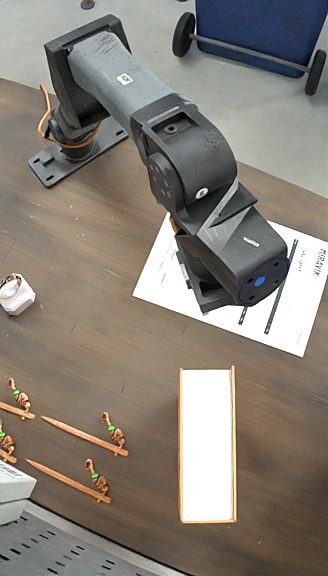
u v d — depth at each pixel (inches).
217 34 80.97
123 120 19.85
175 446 33.04
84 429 33.30
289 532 31.30
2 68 85.75
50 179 38.31
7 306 34.55
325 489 32.14
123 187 38.56
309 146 80.84
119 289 36.19
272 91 84.11
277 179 38.88
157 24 88.76
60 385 34.16
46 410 33.64
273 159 79.97
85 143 34.52
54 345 34.97
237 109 82.82
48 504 31.75
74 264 36.72
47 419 33.32
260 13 73.14
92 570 19.72
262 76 85.10
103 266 36.68
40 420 33.43
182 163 17.15
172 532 31.32
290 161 79.91
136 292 36.06
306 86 79.86
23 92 41.36
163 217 37.84
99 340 35.11
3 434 32.37
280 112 82.78
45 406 33.72
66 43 21.51
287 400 33.96
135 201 38.21
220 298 22.56
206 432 23.92
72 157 38.49
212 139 17.39
